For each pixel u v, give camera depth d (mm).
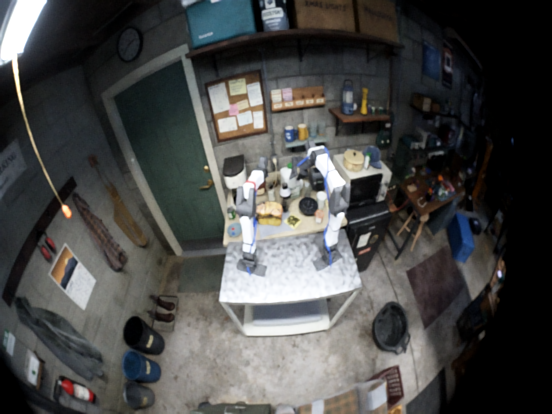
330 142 1422
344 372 937
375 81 1059
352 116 1065
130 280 1540
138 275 1690
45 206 678
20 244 394
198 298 1866
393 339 904
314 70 1107
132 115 1371
